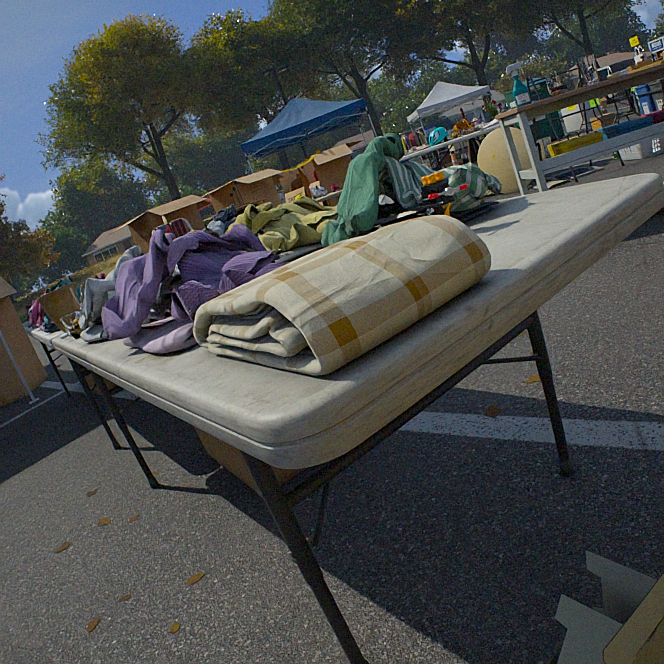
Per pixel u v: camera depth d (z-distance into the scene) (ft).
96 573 4.594
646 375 4.396
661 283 6.102
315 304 1.411
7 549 5.677
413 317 1.508
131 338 2.980
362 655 2.611
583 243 1.923
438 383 1.497
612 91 9.074
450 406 5.310
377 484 4.478
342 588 3.420
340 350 1.383
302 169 25.658
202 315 2.021
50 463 8.209
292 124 39.931
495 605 2.819
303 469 5.170
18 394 15.181
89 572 4.648
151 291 2.745
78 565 4.833
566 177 16.711
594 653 1.585
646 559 2.668
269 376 1.616
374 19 116.551
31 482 7.648
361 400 1.336
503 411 4.824
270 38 114.267
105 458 7.512
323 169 22.997
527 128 8.322
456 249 1.614
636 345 4.959
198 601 3.774
